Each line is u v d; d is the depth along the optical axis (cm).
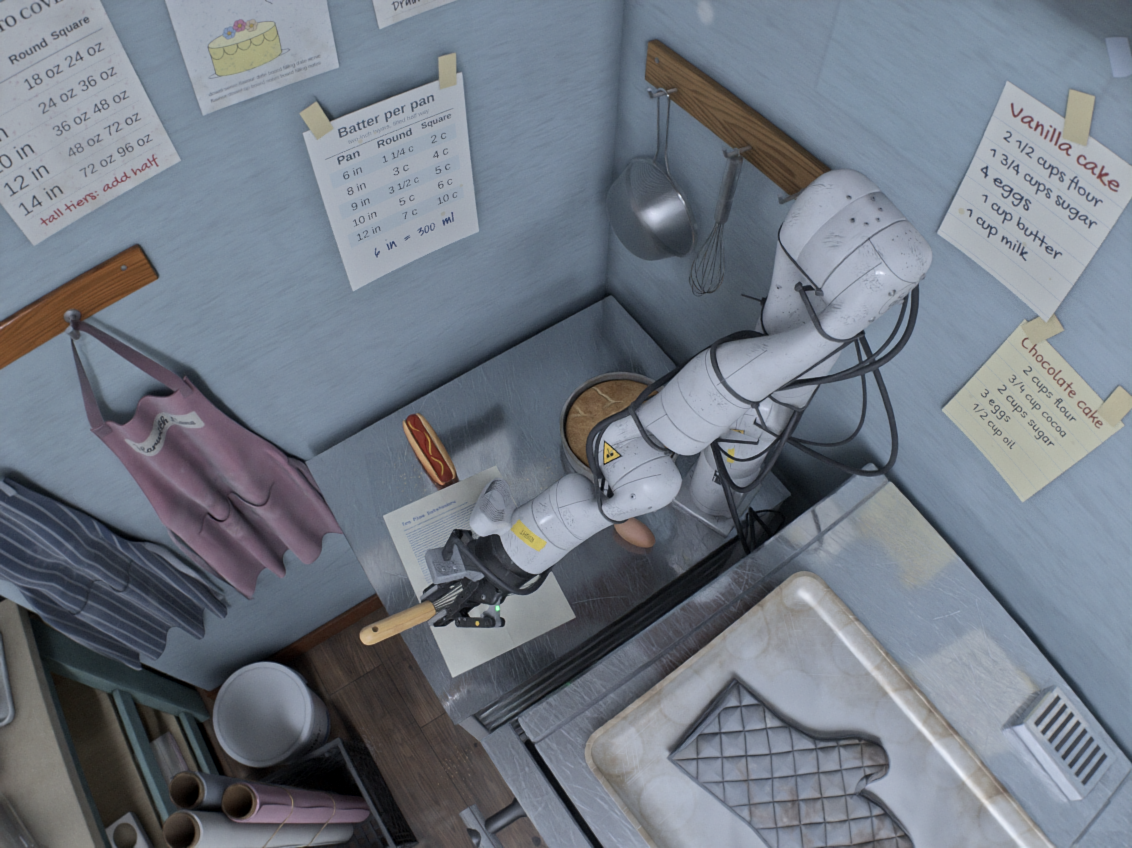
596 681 74.9
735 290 111.4
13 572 97.3
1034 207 59.8
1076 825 64.4
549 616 109.8
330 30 74.9
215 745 184.9
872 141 73.3
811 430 112.4
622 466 71.4
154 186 76.1
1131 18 43.0
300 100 79.9
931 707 70.2
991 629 76.8
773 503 119.5
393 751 186.2
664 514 118.6
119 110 66.5
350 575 182.7
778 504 119.7
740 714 70.3
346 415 132.0
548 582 112.6
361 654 200.0
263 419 118.6
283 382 115.0
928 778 68.4
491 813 178.2
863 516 84.5
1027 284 64.5
